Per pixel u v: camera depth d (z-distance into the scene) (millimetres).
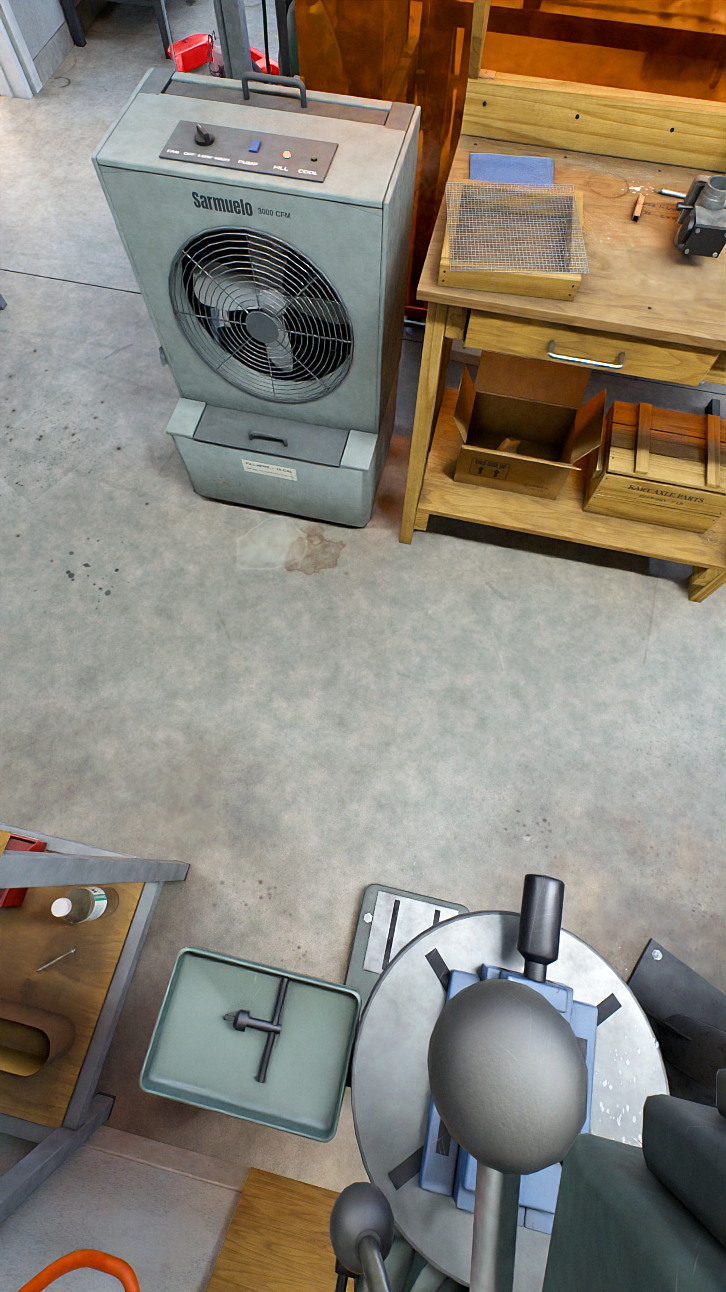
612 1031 472
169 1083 481
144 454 1926
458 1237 423
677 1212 162
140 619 1701
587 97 1067
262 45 2871
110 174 1086
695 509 1507
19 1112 1107
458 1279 414
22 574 1754
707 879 1447
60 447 1934
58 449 1931
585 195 1094
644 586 1755
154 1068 485
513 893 1432
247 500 1780
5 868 697
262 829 1484
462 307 1038
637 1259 151
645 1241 151
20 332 2129
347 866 1452
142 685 1625
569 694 1625
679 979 1354
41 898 1246
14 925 1227
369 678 1638
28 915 1234
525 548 1802
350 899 1424
